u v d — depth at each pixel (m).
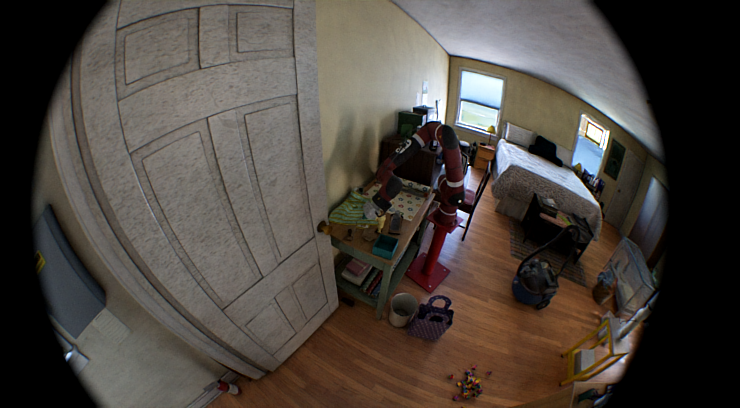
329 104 1.075
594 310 0.876
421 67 2.059
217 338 0.684
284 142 0.679
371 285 1.528
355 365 1.188
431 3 0.996
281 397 0.942
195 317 0.537
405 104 1.970
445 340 1.280
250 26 0.374
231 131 0.497
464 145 1.108
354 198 1.526
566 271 1.495
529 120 2.910
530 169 2.096
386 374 1.115
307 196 0.887
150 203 0.353
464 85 3.503
